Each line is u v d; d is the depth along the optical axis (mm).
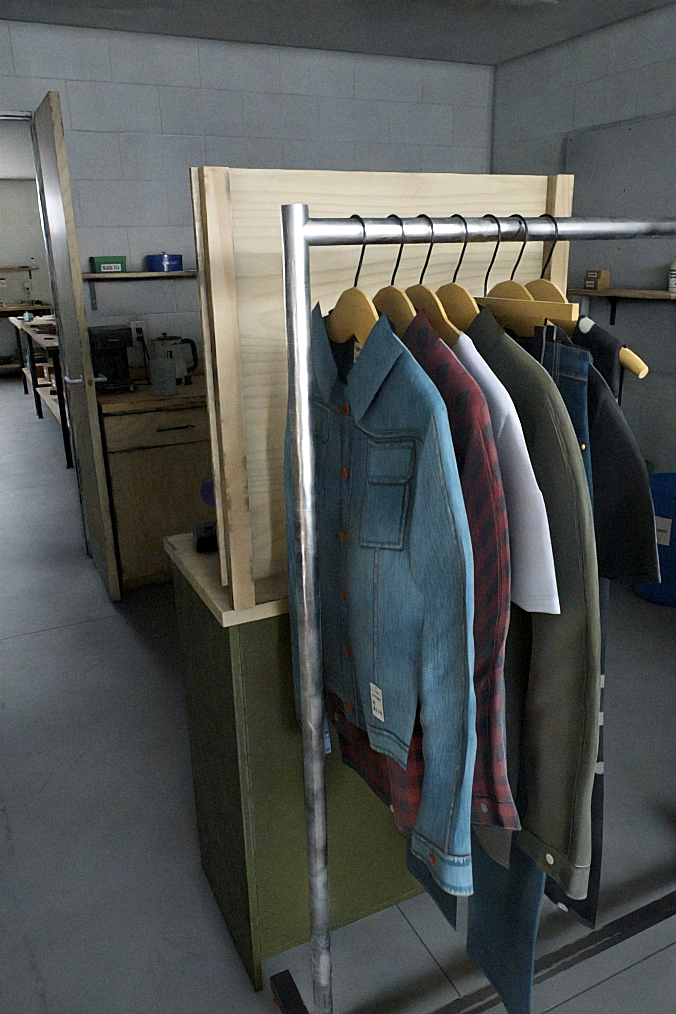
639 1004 1601
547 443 883
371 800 1635
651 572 896
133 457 3400
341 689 1217
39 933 1801
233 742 1469
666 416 3560
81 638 3184
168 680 2856
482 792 965
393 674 986
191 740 1847
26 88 3325
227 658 1409
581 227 1060
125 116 3522
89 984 1672
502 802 932
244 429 1268
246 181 1185
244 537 1322
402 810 1160
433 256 1361
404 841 1713
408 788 1137
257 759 1475
